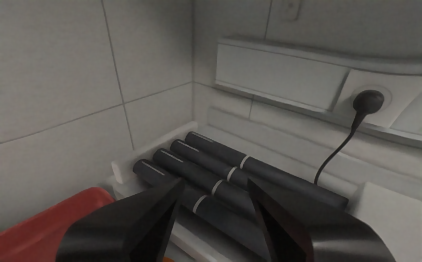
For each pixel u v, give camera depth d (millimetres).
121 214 79
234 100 555
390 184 403
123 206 87
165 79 533
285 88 408
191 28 526
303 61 366
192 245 277
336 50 369
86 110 414
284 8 382
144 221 80
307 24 378
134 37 424
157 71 504
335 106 360
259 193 115
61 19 324
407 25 316
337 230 65
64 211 340
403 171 396
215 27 492
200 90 613
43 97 348
